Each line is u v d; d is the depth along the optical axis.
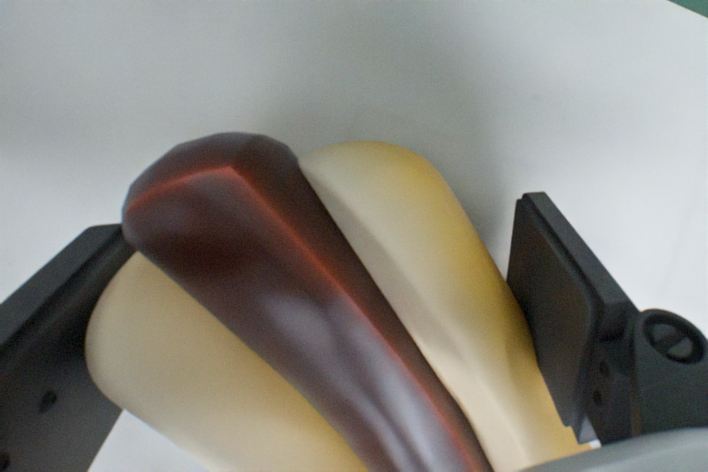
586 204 0.121
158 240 0.055
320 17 0.099
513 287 0.104
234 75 0.097
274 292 0.062
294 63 0.100
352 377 0.072
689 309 0.135
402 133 0.107
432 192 0.071
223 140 0.060
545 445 0.084
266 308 0.062
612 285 0.072
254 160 0.059
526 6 0.108
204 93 0.097
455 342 0.072
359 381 0.072
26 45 0.089
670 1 0.115
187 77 0.096
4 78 0.090
